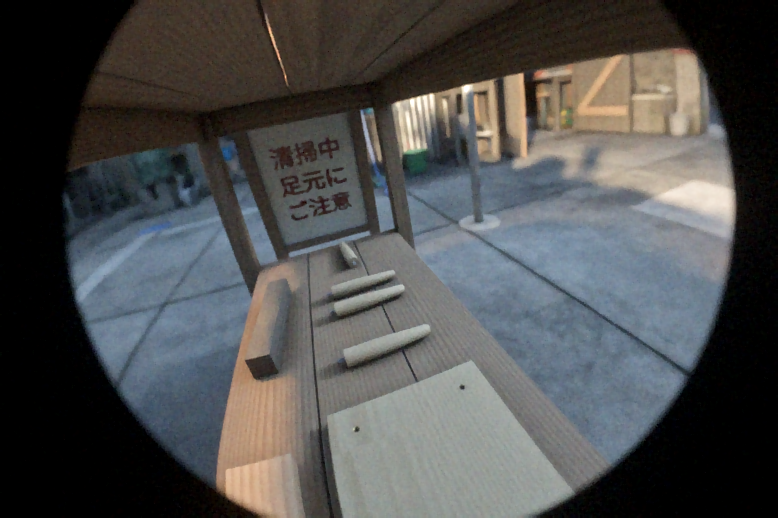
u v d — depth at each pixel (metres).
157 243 2.193
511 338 0.789
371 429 0.343
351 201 1.062
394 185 0.919
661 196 1.459
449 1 0.251
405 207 0.950
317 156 0.953
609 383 0.592
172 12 0.156
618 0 0.183
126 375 0.813
